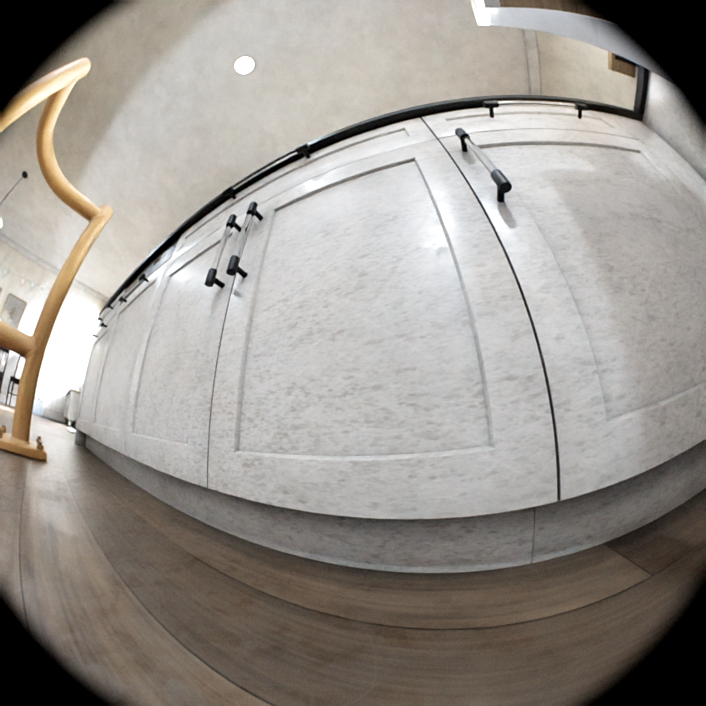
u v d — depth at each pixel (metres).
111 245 2.369
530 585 0.143
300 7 0.534
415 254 0.305
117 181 1.551
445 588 0.189
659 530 0.086
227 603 0.152
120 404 0.567
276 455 0.286
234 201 0.618
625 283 0.174
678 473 0.108
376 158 0.411
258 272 0.420
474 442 0.211
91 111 0.673
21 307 1.657
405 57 0.959
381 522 0.282
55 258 2.091
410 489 0.214
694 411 0.086
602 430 0.151
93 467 0.547
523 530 0.208
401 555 0.256
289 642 0.111
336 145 0.505
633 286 0.167
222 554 0.268
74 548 0.116
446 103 0.384
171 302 0.571
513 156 0.294
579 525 0.175
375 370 0.276
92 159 1.145
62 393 2.435
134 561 0.165
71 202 0.475
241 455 0.303
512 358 0.214
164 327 0.542
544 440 0.177
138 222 2.187
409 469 0.221
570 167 0.241
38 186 0.924
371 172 0.406
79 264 0.576
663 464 0.131
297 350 0.329
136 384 0.520
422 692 0.053
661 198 0.142
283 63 0.992
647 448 0.117
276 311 0.370
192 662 0.059
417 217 0.325
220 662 0.070
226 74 0.974
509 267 0.241
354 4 0.534
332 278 0.346
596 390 0.165
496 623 0.106
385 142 0.440
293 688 0.060
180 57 0.676
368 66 1.061
